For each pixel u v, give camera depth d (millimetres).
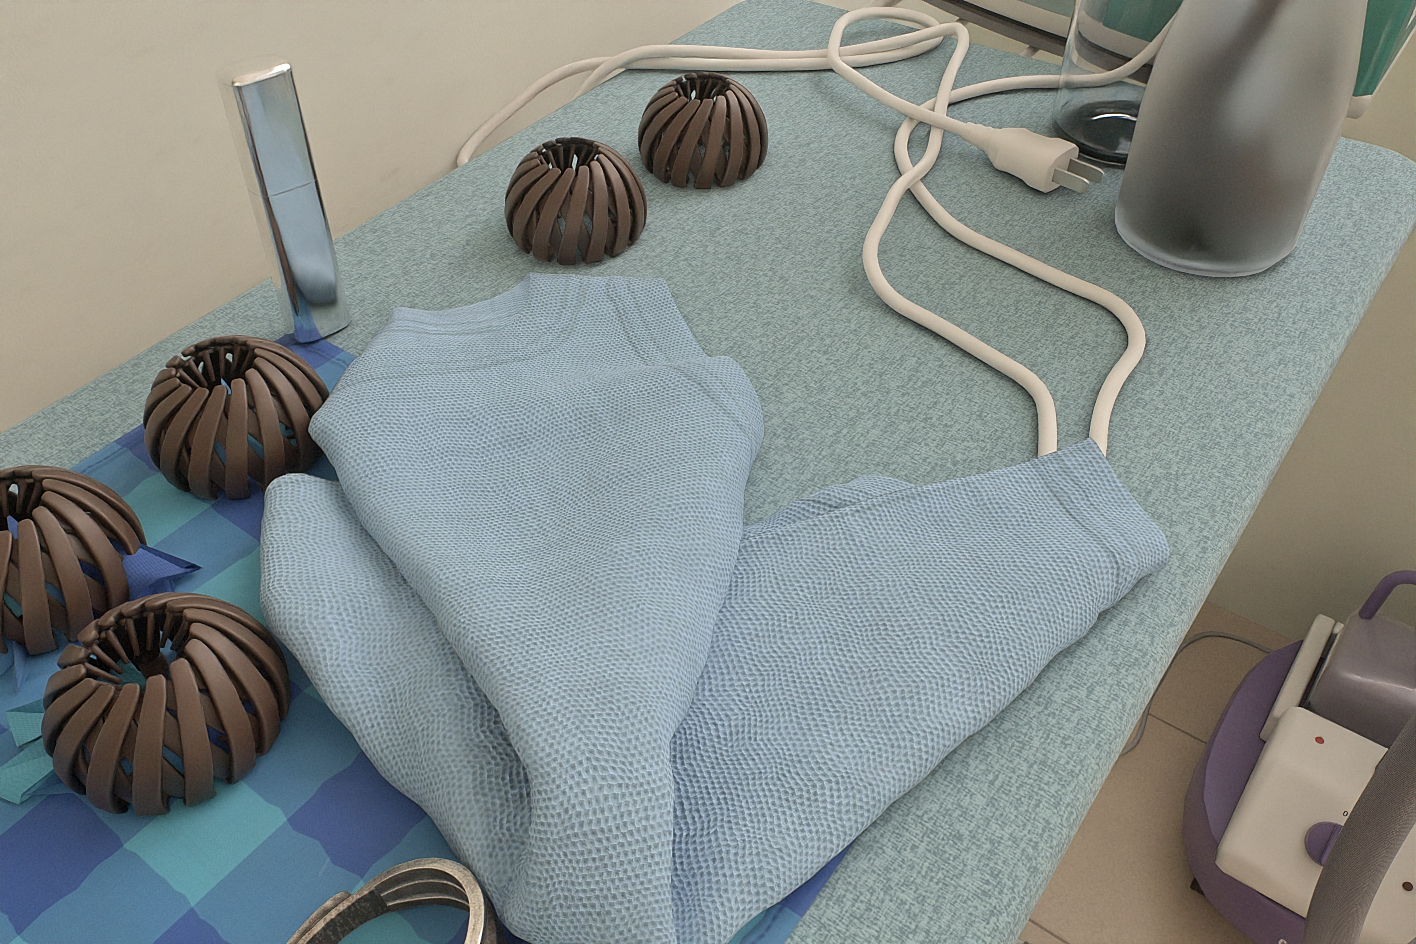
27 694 326
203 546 366
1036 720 312
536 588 305
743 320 447
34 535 325
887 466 385
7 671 332
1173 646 335
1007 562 330
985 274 464
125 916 280
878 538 343
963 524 349
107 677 296
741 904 265
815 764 287
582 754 255
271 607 315
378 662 307
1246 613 1392
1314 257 465
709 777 291
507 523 342
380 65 547
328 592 318
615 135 557
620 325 443
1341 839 619
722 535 331
